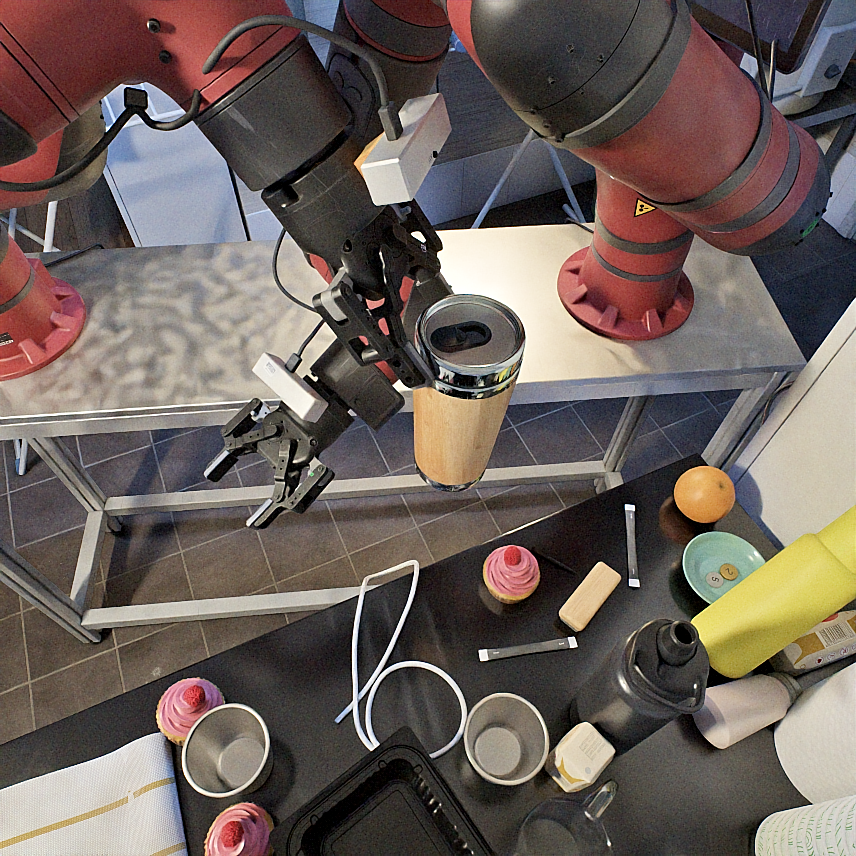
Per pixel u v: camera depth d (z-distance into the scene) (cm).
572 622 74.4
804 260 247.3
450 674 73.8
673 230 88.0
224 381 93.8
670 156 45.4
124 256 108.4
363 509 186.6
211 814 65.9
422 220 50.7
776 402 104.2
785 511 82.2
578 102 38.9
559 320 101.1
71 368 94.9
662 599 78.9
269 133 37.8
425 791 64.7
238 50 35.3
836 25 198.0
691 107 42.2
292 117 37.7
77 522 183.5
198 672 73.6
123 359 96.0
